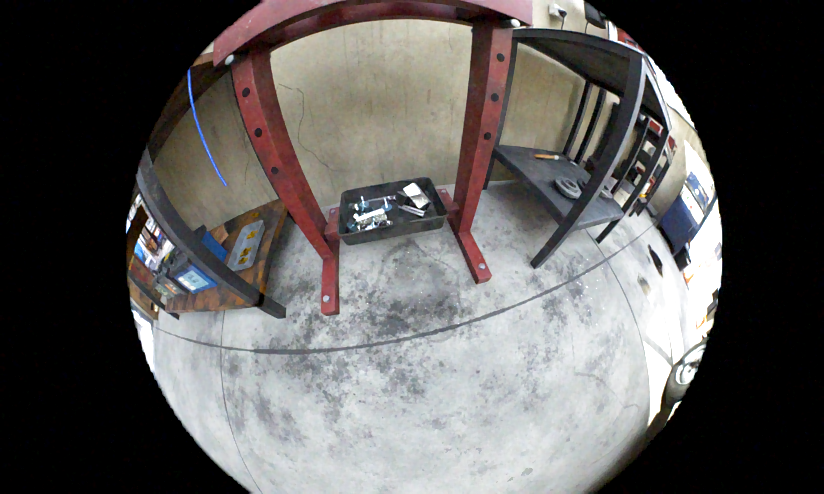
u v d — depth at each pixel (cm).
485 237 69.1
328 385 37.3
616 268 59.5
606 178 25.9
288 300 51.6
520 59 37.5
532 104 56.4
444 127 63.6
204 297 32.3
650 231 82.6
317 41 22.1
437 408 35.5
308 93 37.6
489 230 71.4
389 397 37.1
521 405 33.8
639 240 73.2
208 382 21.3
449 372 41.5
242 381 30.0
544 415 30.2
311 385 36.4
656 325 34.8
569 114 59.2
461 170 49.6
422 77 44.6
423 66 40.9
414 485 18.9
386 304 53.1
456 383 39.6
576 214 37.4
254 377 32.8
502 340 46.3
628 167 54.5
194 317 36.6
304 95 37.5
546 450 21.5
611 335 41.0
